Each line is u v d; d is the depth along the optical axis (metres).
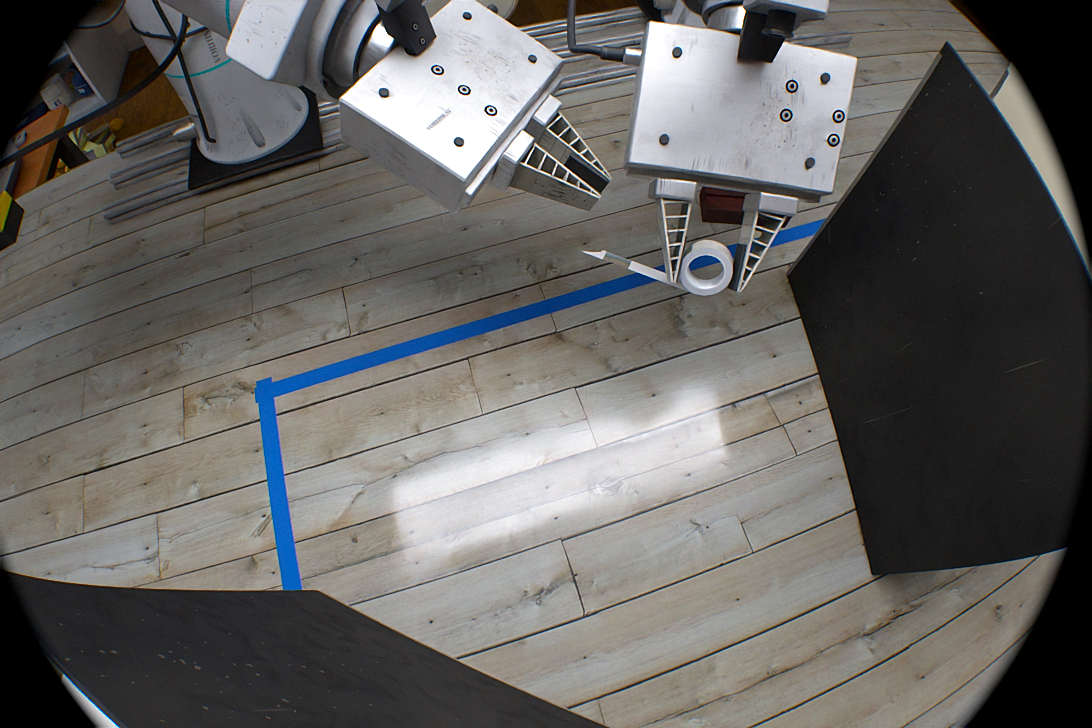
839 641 0.384
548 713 0.337
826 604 0.397
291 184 0.610
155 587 0.413
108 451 0.468
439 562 0.422
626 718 0.369
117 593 0.193
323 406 0.484
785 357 0.494
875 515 0.398
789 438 0.459
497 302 0.529
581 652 0.390
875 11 0.768
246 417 0.481
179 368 0.506
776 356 0.495
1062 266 0.215
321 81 0.292
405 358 0.504
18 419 0.485
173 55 0.347
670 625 0.397
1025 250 0.241
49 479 0.456
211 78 0.501
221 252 0.569
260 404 0.486
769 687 0.373
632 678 0.381
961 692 0.355
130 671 0.139
